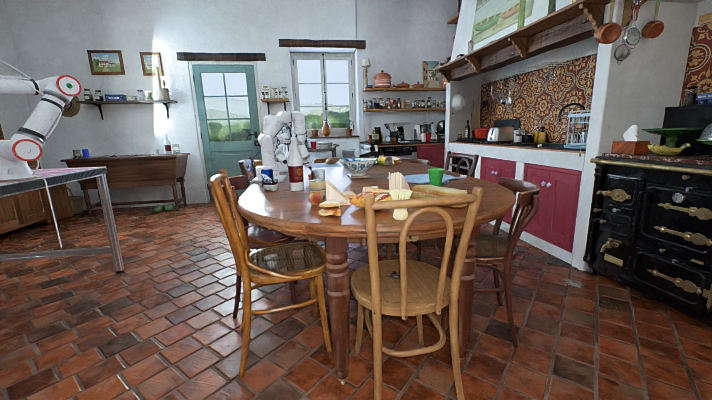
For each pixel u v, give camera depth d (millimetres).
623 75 2058
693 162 1627
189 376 1418
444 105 5259
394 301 1130
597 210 2124
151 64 4477
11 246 3207
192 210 4506
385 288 1228
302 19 4692
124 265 2656
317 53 5098
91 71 4367
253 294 2121
